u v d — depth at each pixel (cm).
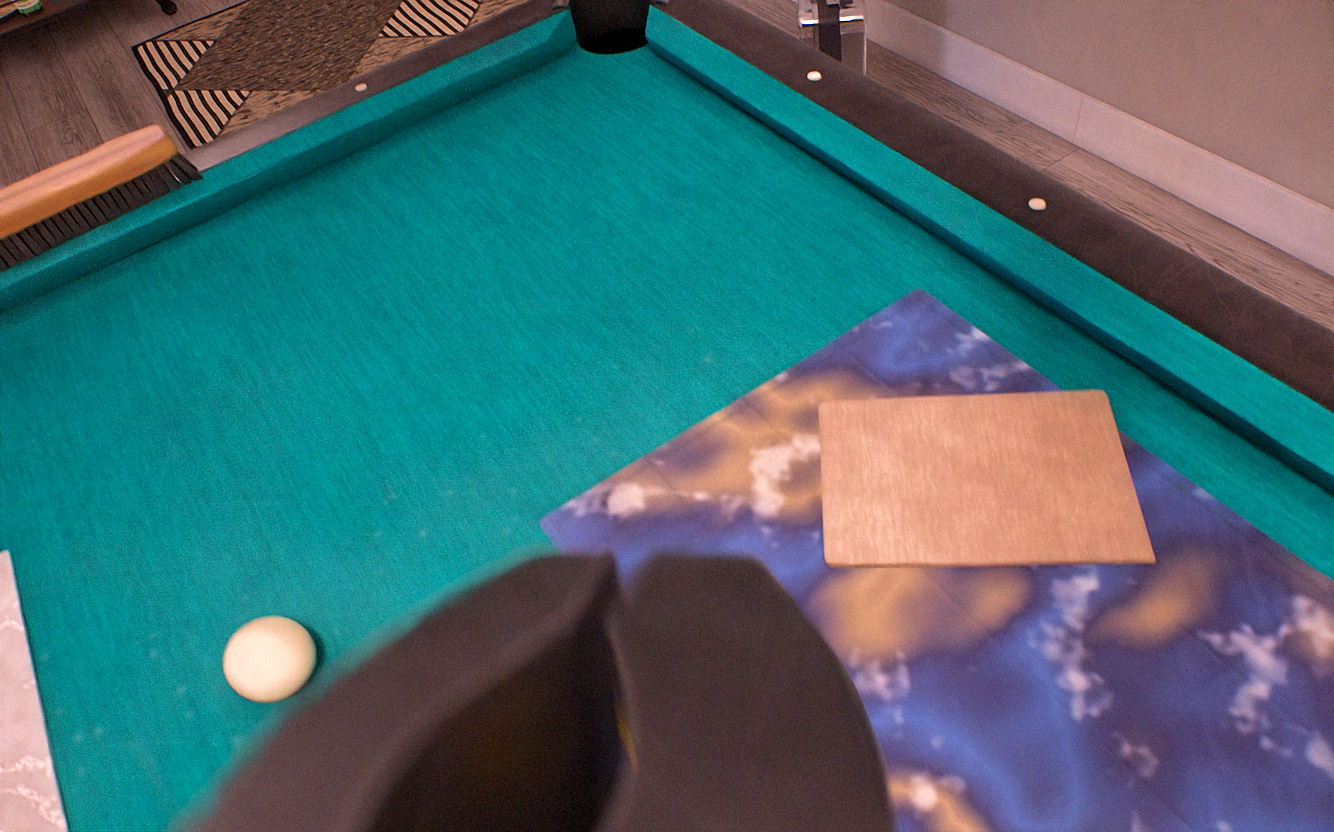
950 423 70.7
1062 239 76.5
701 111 103.3
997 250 76.9
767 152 96.7
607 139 102.5
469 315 87.5
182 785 62.0
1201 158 181.8
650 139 101.3
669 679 10.3
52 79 303.0
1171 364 66.9
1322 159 163.5
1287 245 176.1
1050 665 58.3
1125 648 58.3
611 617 11.8
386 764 9.3
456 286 90.4
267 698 62.1
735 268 86.1
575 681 12.2
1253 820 51.2
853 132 89.9
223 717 64.7
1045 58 202.6
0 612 73.0
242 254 98.9
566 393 79.3
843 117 91.8
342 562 71.6
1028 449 68.2
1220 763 53.3
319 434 80.6
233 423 83.0
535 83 112.3
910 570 63.9
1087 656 58.4
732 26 106.1
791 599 12.3
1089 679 57.4
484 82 111.1
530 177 100.1
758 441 72.9
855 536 65.8
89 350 92.5
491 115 109.1
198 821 8.8
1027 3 199.0
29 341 94.8
